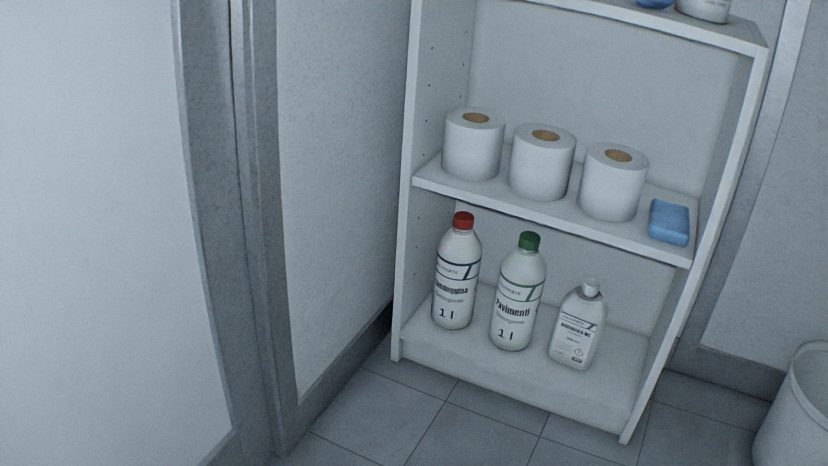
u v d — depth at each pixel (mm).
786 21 840
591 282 1071
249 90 668
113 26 493
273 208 783
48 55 437
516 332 1154
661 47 953
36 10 408
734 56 898
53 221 498
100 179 541
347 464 1033
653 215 928
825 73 854
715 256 1106
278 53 707
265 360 897
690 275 874
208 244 716
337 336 1117
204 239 706
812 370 1048
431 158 1091
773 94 911
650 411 1171
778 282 1075
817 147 921
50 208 491
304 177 853
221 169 697
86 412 596
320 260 971
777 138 953
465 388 1211
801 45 847
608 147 961
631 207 936
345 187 976
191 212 685
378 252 1179
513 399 1192
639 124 1039
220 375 835
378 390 1192
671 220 917
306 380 1049
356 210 1037
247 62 648
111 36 495
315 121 834
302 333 986
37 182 468
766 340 1143
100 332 593
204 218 695
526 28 1048
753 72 692
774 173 985
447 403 1174
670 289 1130
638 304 1215
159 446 738
